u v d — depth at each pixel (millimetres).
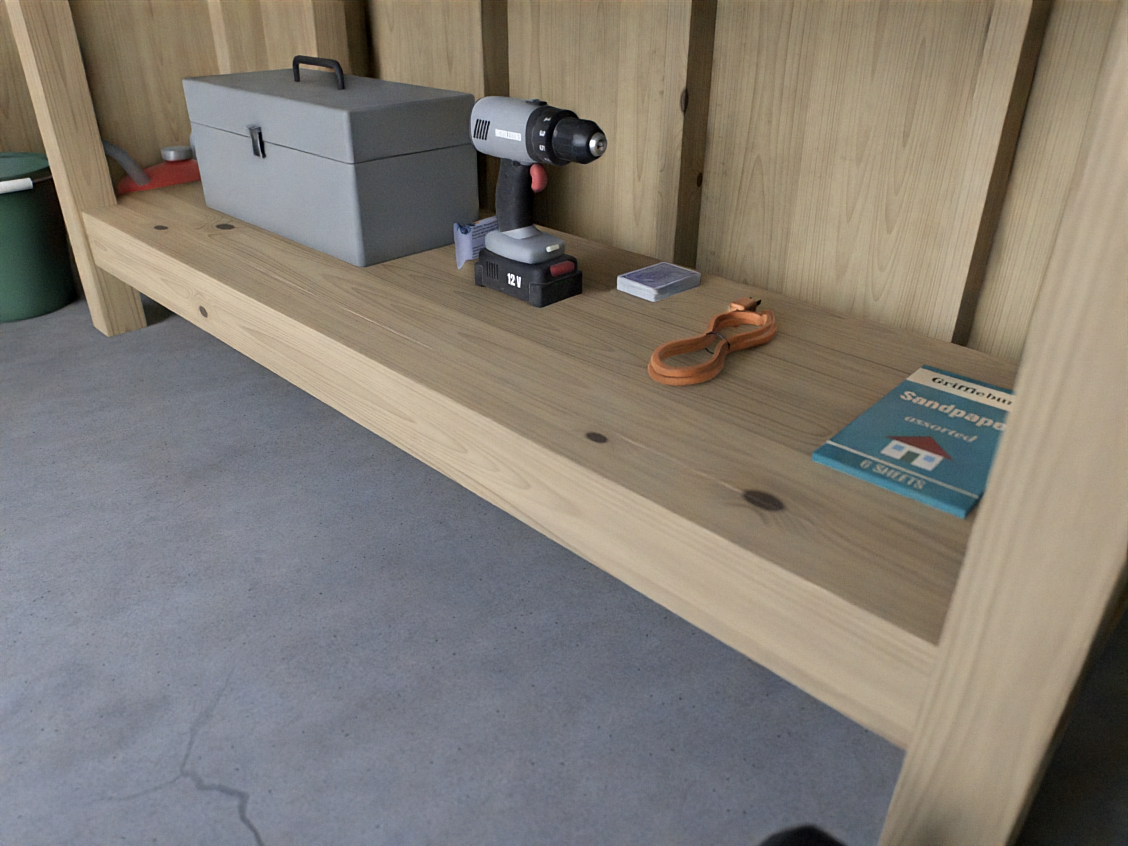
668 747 709
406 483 1063
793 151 1135
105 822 641
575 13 1310
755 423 747
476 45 1401
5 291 1490
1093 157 353
